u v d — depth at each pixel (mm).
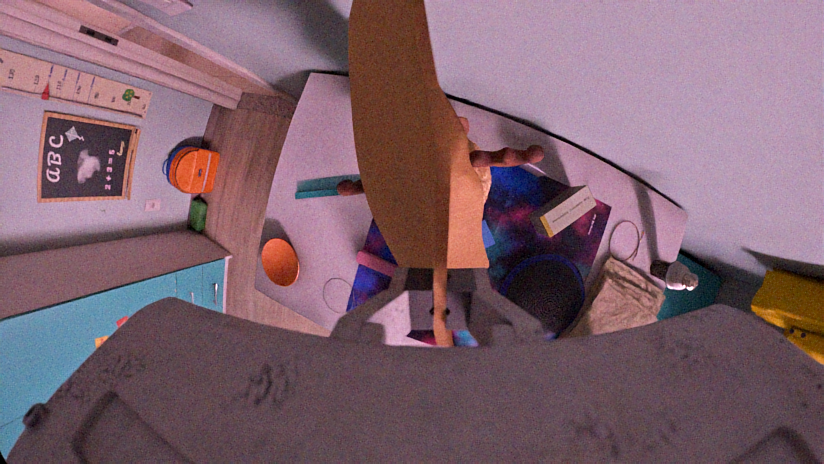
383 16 73
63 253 441
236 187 1360
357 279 420
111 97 558
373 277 415
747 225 194
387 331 76
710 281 593
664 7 67
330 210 418
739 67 57
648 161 267
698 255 581
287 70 442
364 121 123
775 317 163
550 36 156
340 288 427
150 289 768
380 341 59
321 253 427
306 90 408
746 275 395
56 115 310
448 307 82
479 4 152
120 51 437
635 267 346
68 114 370
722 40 54
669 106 144
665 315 647
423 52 59
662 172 268
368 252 408
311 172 418
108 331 512
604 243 354
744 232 218
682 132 161
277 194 432
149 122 852
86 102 436
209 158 1263
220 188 1385
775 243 157
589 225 356
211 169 1311
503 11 151
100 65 391
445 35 216
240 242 1386
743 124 87
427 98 63
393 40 71
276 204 434
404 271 92
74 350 329
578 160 352
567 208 307
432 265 111
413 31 58
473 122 373
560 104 264
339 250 421
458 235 249
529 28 159
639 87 151
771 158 81
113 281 583
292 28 255
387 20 71
